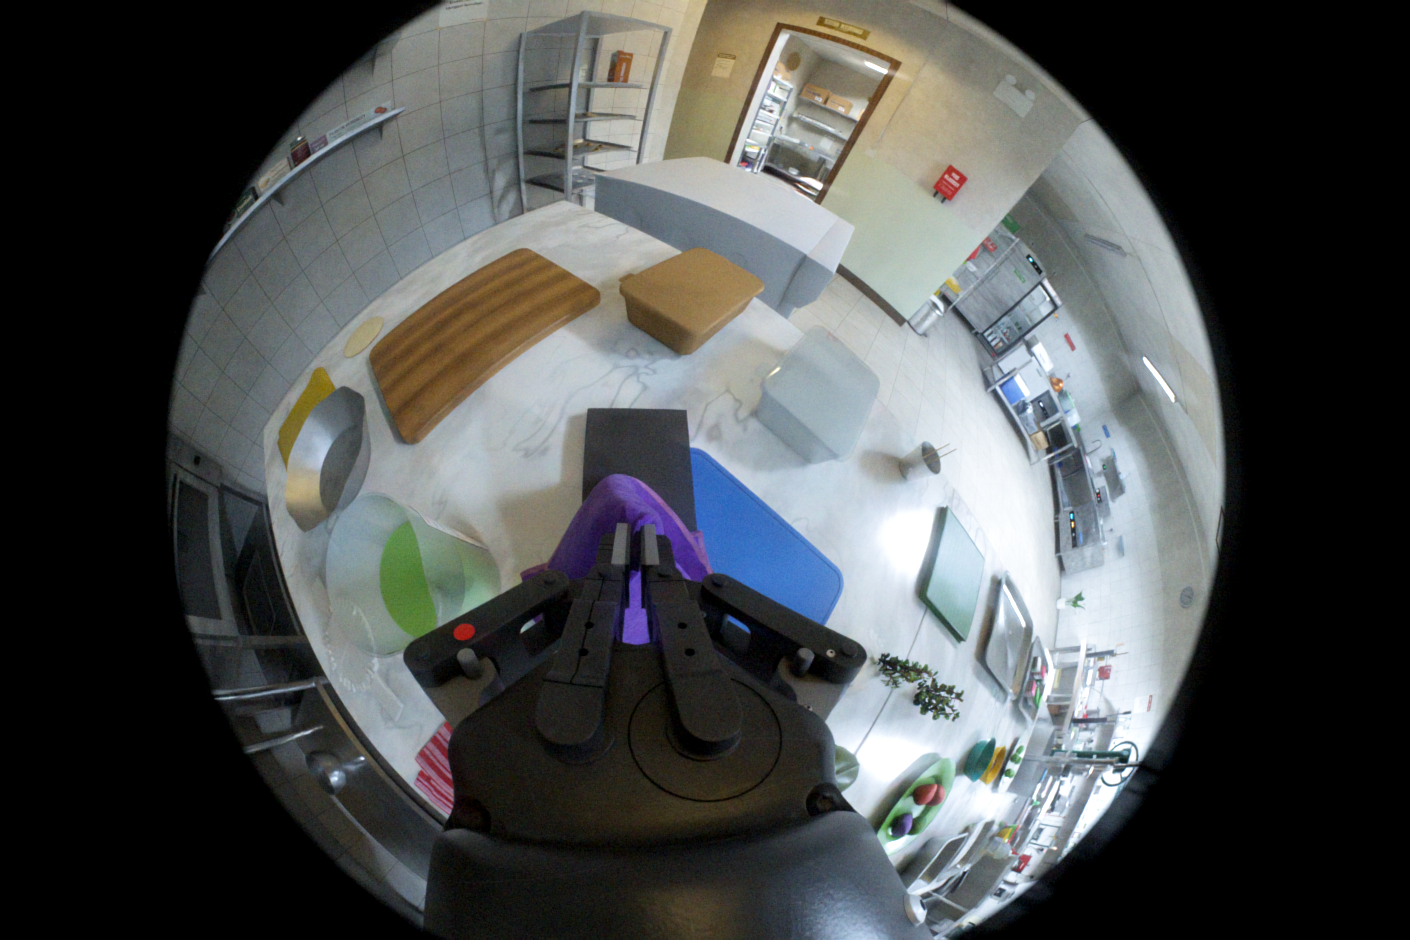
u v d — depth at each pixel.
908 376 1.944
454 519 0.213
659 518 0.161
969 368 2.626
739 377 0.342
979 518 1.645
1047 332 2.429
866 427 0.370
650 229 0.574
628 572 0.104
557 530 0.237
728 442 0.306
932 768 0.191
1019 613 0.345
